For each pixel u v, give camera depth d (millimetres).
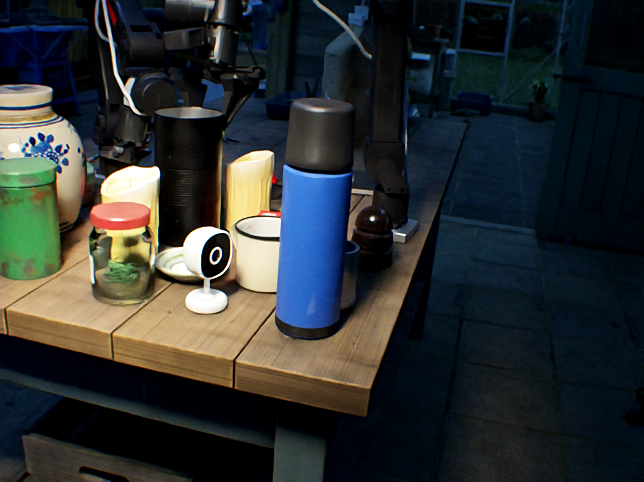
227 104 985
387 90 1035
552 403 2143
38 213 842
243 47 3980
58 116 996
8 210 827
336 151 696
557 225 3671
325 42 3726
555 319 2748
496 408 2099
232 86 969
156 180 906
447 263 3263
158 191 920
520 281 3114
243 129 1904
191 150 941
